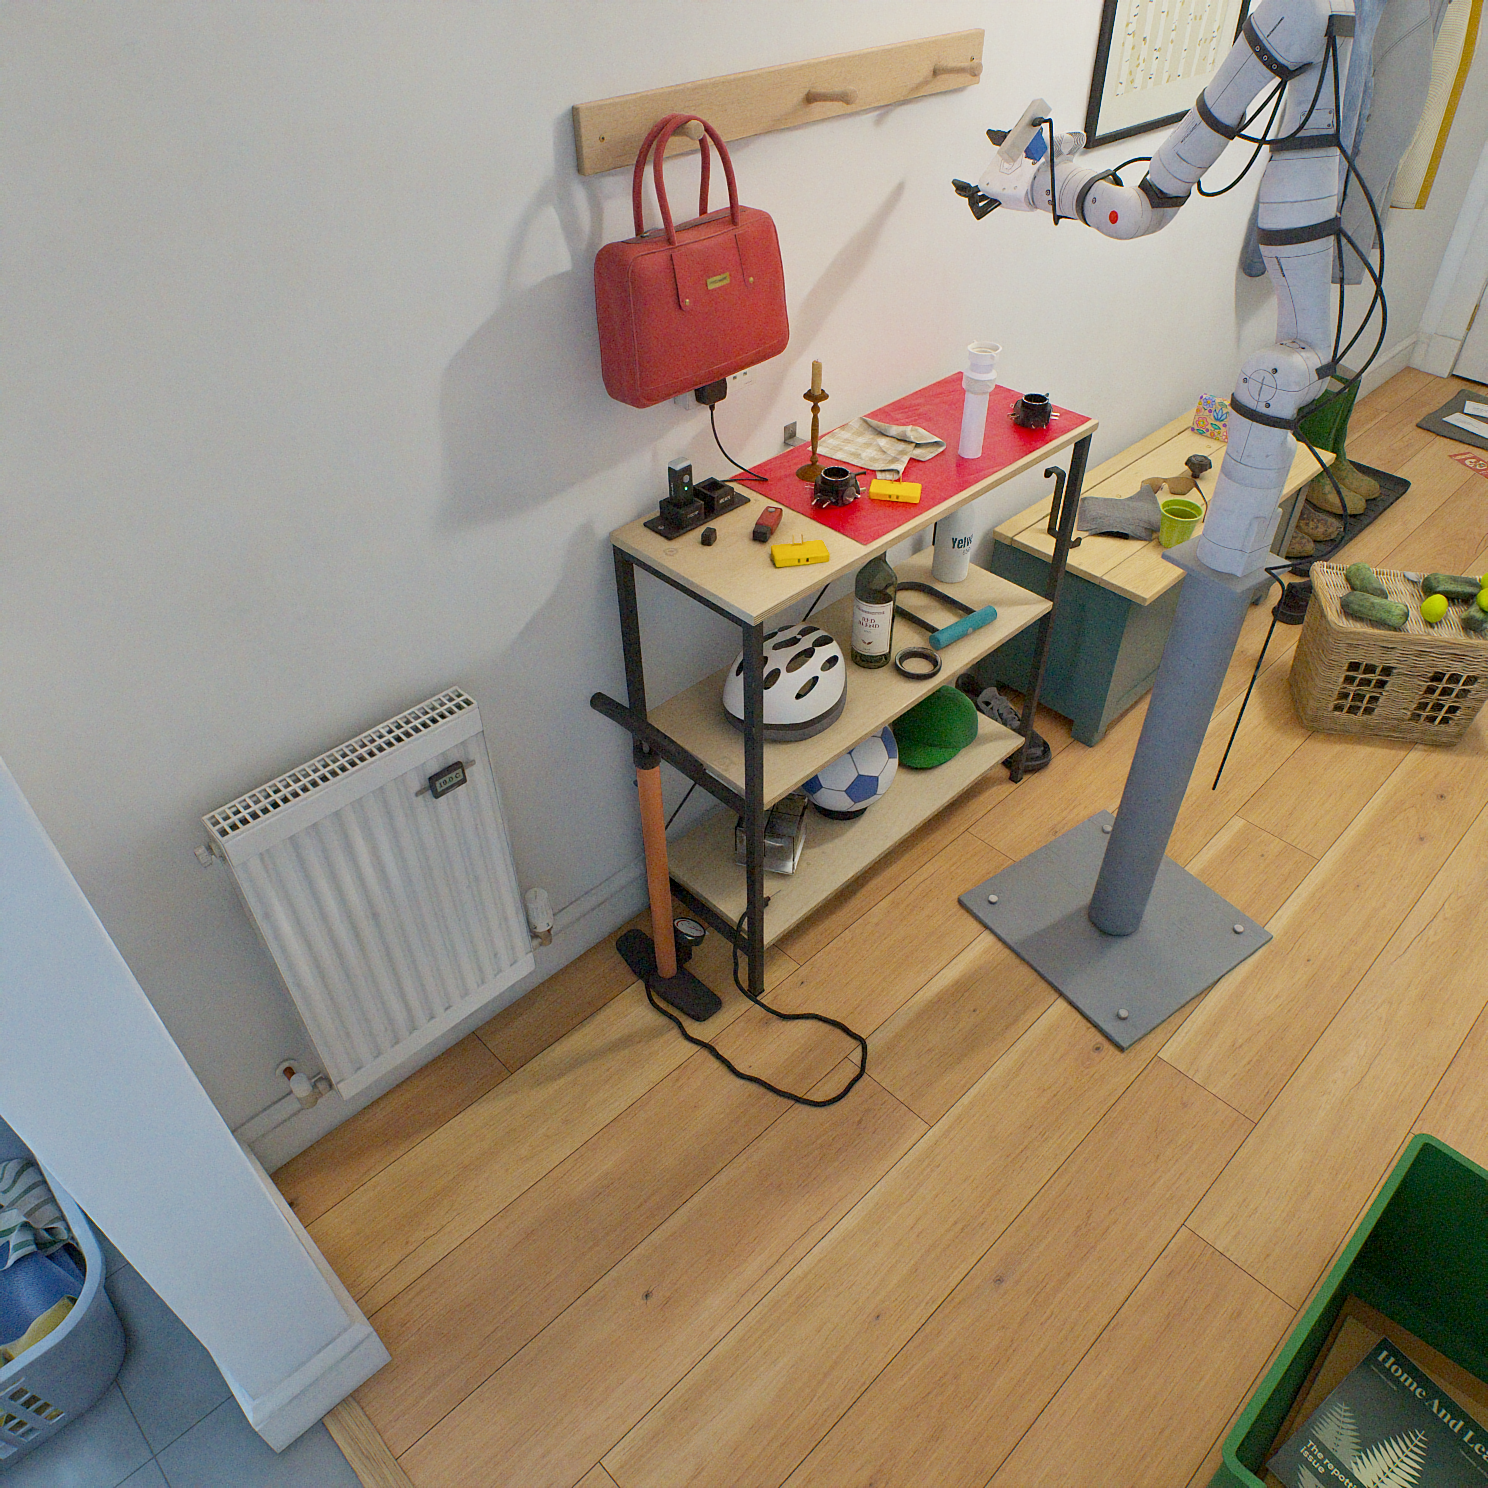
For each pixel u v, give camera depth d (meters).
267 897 1.449
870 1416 1.551
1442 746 2.619
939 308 2.040
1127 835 2.023
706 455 1.789
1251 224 2.795
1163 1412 1.548
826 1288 1.689
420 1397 1.573
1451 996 2.078
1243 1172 1.820
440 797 1.588
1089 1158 1.845
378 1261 1.723
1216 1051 1.997
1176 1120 1.895
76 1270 1.670
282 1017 1.709
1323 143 1.319
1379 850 2.367
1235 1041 2.012
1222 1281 1.686
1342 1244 1.725
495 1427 1.543
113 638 1.243
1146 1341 1.622
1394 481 3.585
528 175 1.335
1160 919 2.215
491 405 1.456
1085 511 2.527
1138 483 2.668
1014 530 2.504
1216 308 2.880
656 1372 1.599
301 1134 1.841
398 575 1.479
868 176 1.746
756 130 1.524
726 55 1.451
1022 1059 1.991
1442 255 4.064
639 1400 1.570
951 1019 2.057
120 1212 1.121
